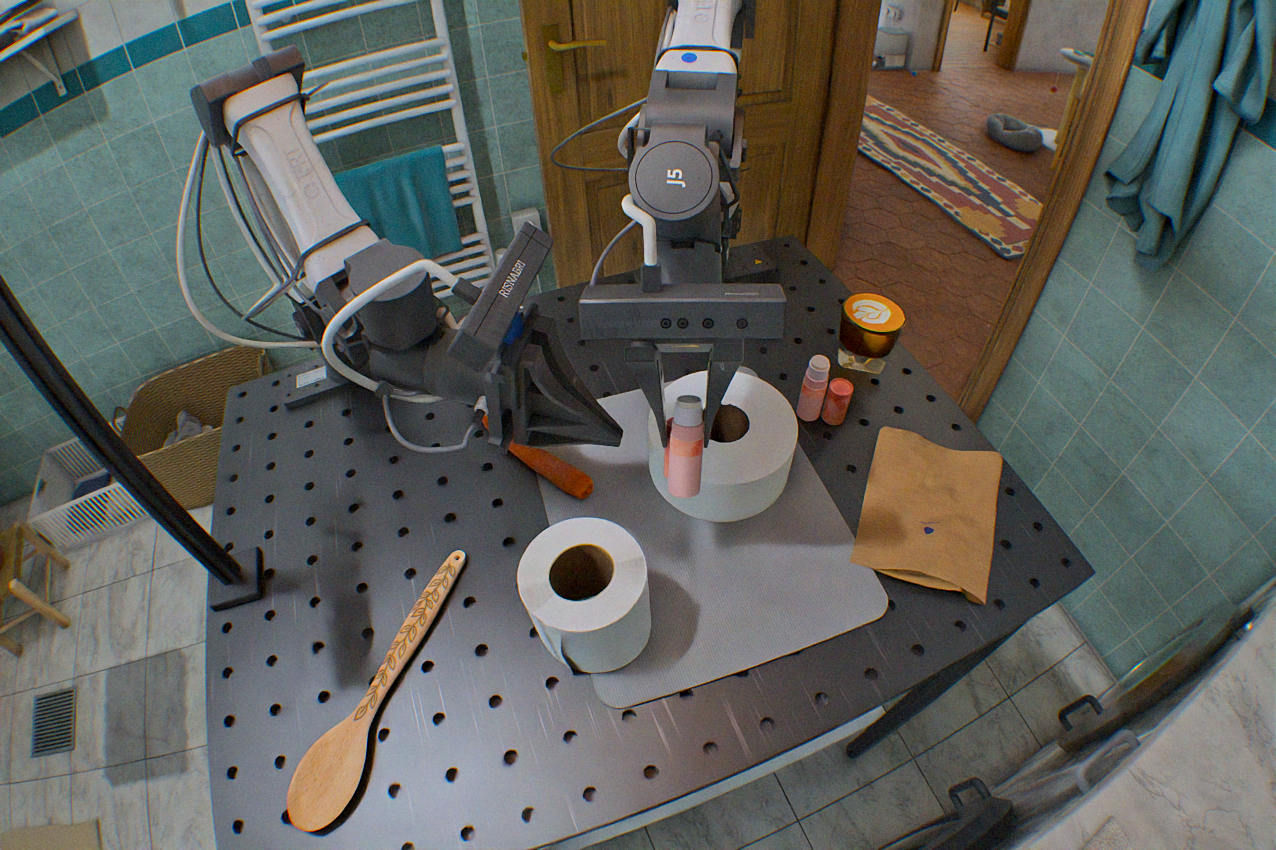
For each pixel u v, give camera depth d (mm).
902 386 726
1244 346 803
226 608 544
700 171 365
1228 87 591
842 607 539
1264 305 743
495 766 456
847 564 568
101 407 1657
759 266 876
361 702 478
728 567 571
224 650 514
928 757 1202
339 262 464
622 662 503
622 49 1403
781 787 1187
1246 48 539
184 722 1242
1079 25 4384
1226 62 604
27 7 762
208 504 1694
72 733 1167
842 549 579
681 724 479
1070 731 853
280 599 553
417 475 654
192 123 1255
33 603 1256
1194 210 799
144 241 1396
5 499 1660
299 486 646
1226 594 926
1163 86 714
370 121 1393
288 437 695
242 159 452
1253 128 653
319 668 508
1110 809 393
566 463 626
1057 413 1300
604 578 521
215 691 485
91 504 1499
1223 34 573
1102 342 1122
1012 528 588
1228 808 363
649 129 424
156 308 1545
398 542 599
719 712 485
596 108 1495
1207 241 819
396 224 1611
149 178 1290
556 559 476
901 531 587
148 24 1029
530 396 472
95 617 1413
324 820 408
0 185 1055
